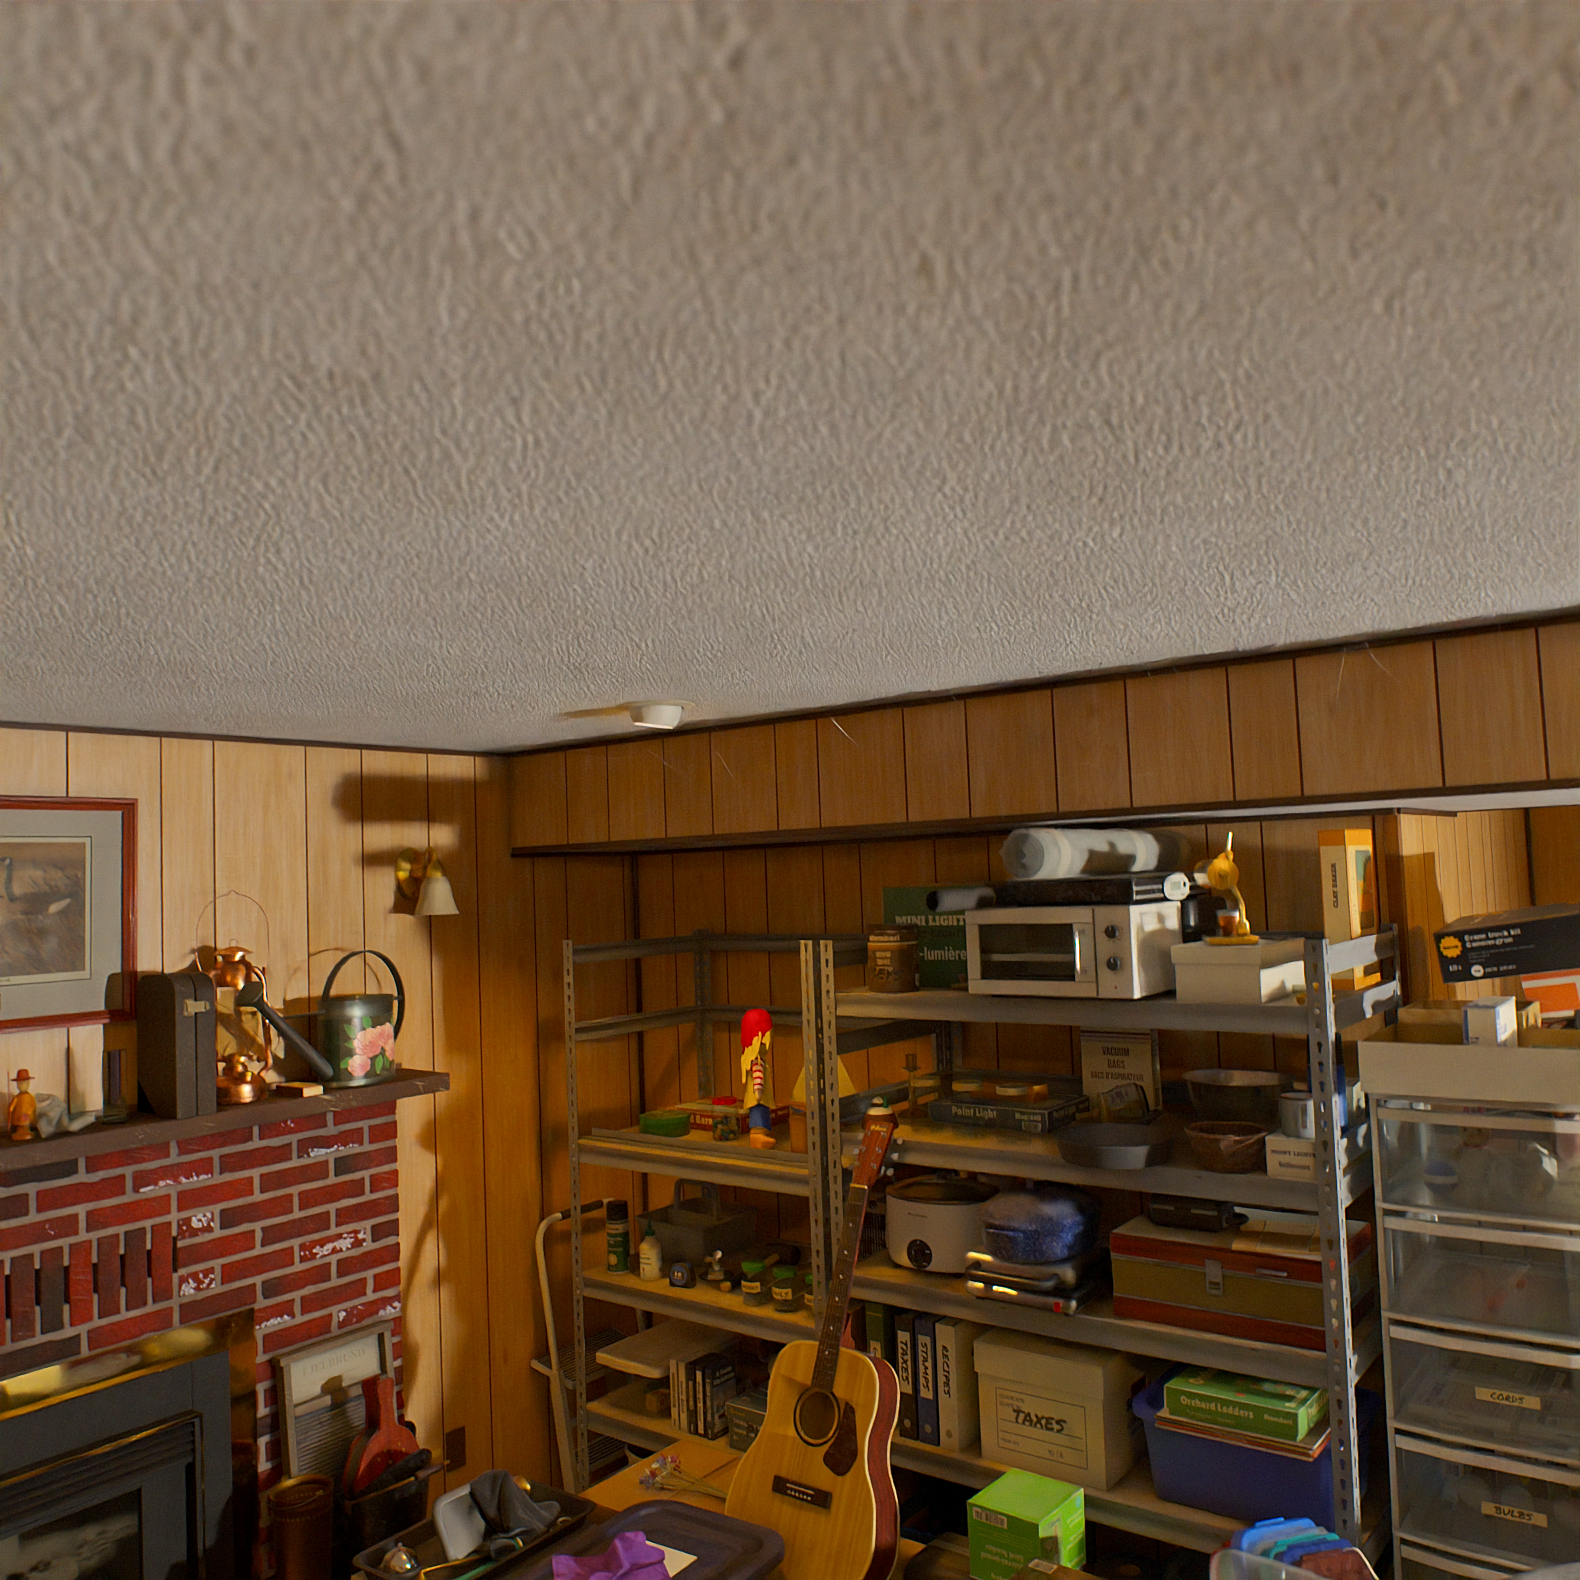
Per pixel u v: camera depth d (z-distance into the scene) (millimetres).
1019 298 967
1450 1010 2712
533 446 1255
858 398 1161
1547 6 643
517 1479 3104
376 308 941
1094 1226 2941
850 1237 3021
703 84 689
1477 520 1666
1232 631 2425
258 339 984
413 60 658
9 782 2979
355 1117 3511
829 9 632
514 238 847
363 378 1069
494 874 4083
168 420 1144
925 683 2956
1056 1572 2405
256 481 1325
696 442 1262
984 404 1187
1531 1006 2718
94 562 1614
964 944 3264
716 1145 3594
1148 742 2862
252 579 1736
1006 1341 3006
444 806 3950
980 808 3113
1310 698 2653
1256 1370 2598
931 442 1288
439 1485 3757
